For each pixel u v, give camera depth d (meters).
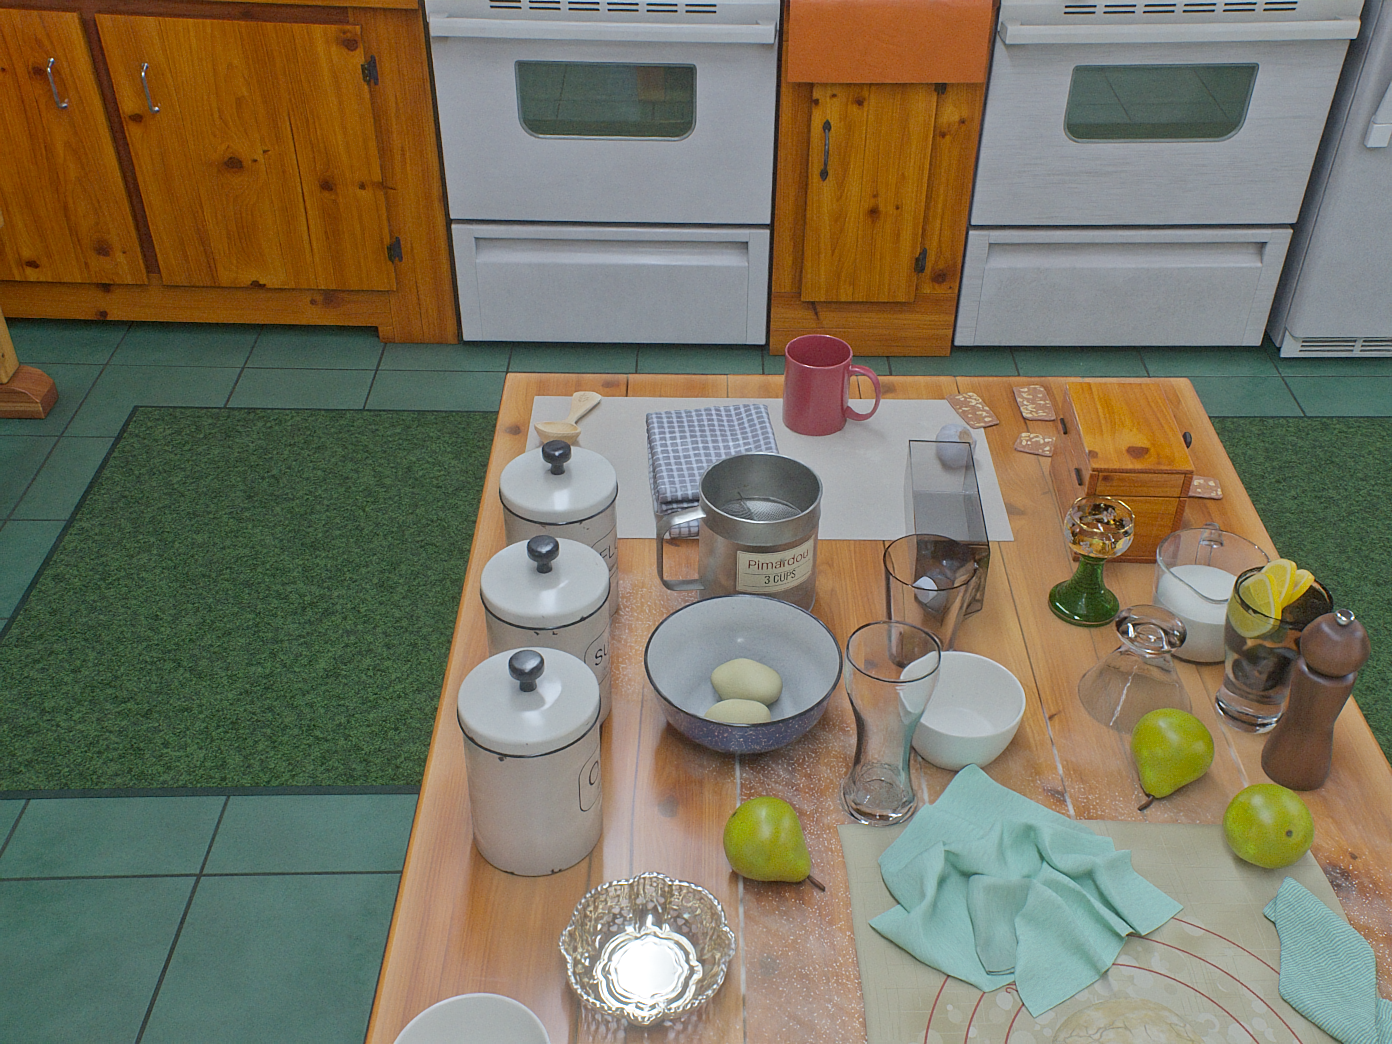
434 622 2.920
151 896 2.397
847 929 1.242
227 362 3.699
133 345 3.752
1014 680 1.400
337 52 3.342
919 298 3.689
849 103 3.376
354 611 2.944
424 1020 1.105
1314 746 1.353
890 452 1.809
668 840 1.315
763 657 1.473
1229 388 3.681
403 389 3.618
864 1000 1.187
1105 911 1.236
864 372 1.798
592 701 1.220
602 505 1.455
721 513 1.466
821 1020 1.174
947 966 1.203
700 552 1.538
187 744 2.652
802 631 1.449
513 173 3.493
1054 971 1.209
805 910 1.257
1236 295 3.708
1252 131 3.459
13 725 2.687
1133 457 1.583
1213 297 3.710
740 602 1.461
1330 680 1.310
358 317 3.750
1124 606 1.584
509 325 3.732
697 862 1.296
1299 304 3.648
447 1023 1.120
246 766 2.610
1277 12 3.299
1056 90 3.393
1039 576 1.622
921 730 1.357
